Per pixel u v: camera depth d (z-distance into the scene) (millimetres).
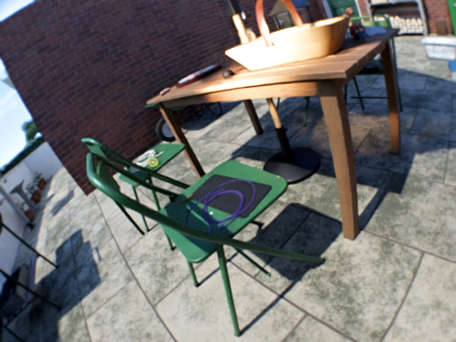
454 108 1243
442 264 626
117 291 1234
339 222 1041
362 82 2255
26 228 3175
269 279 960
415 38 3229
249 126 2394
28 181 4971
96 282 1365
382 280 724
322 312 743
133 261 1407
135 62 2839
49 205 3507
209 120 3126
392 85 971
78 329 1062
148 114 3153
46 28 1955
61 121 2435
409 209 893
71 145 2588
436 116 1280
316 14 4931
